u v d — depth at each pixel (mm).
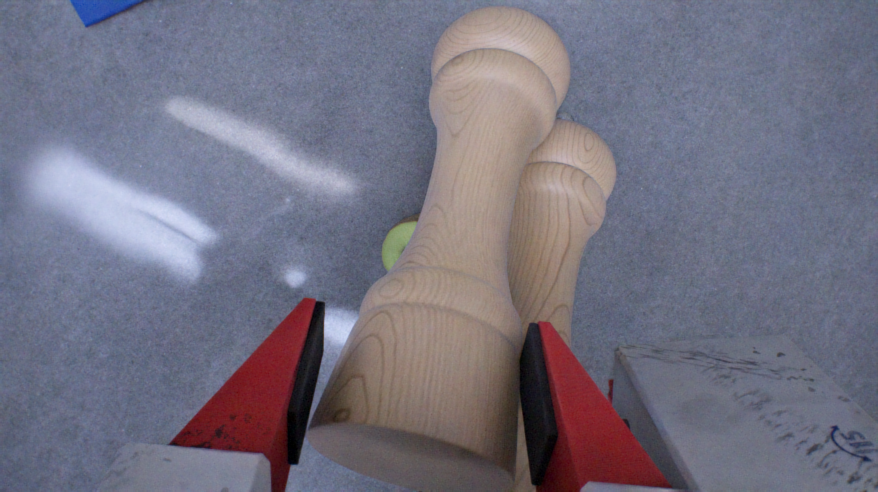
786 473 145
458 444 123
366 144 410
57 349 399
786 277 463
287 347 126
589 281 442
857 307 474
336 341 423
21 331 395
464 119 182
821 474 144
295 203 408
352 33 400
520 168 183
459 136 179
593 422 118
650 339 454
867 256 470
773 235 457
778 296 464
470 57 187
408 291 143
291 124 402
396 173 415
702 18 430
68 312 397
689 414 166
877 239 469
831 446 152
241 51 393
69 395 404
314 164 407
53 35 377
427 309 139
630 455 111
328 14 397
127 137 390
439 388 127
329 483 435
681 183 443
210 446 102
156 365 409
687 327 457
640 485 105
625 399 191
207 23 388
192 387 414
